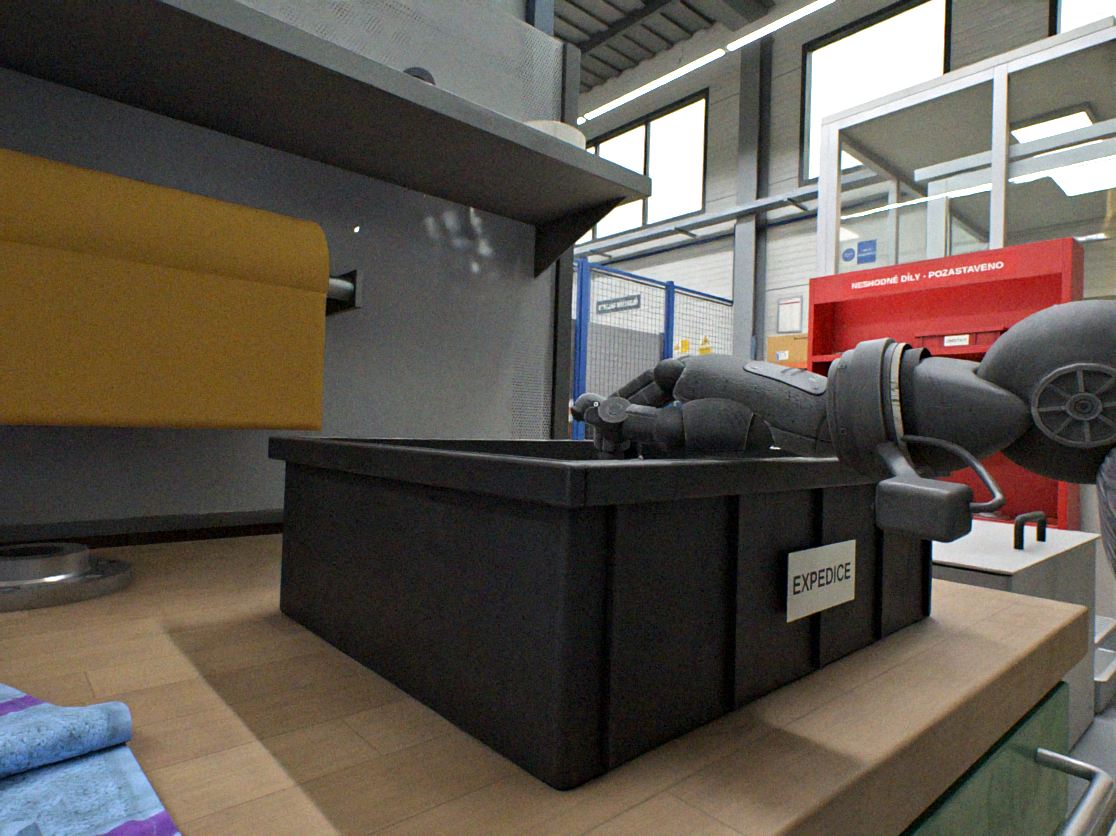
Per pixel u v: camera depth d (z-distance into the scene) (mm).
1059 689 473
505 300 925
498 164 735
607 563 247
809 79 5882
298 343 593
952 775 323
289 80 569
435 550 298
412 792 232
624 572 253
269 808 220
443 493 295
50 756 230
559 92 997
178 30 501
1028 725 414
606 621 246
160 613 431
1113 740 841
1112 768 768
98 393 495
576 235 892
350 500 366
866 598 406
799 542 348
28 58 549
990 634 445
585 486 229
